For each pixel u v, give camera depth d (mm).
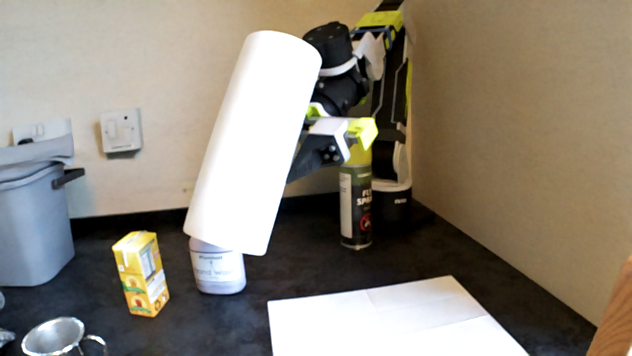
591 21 355
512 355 367
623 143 341
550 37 430
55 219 575
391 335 431
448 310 470
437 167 798
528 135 510
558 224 462
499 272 550
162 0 708
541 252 499
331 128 428
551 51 434
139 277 453
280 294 532
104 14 683
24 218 489
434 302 491
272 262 630
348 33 468
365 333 438
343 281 562
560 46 416
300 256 648
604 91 358
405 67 719
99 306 484
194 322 464
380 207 744
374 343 418
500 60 548
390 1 726
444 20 689
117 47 710
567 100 422
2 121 676
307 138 435
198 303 509
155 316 472
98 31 689
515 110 532
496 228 610
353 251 659
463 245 654
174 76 757
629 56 316
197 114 788
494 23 543
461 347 395
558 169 455
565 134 435
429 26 750
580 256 420
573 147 423
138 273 452
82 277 564
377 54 557
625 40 317
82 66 699
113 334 424
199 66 764
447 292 512
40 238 521
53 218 568
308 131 471
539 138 487
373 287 541
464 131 682
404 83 716
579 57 387
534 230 514
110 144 723
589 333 373
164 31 727
